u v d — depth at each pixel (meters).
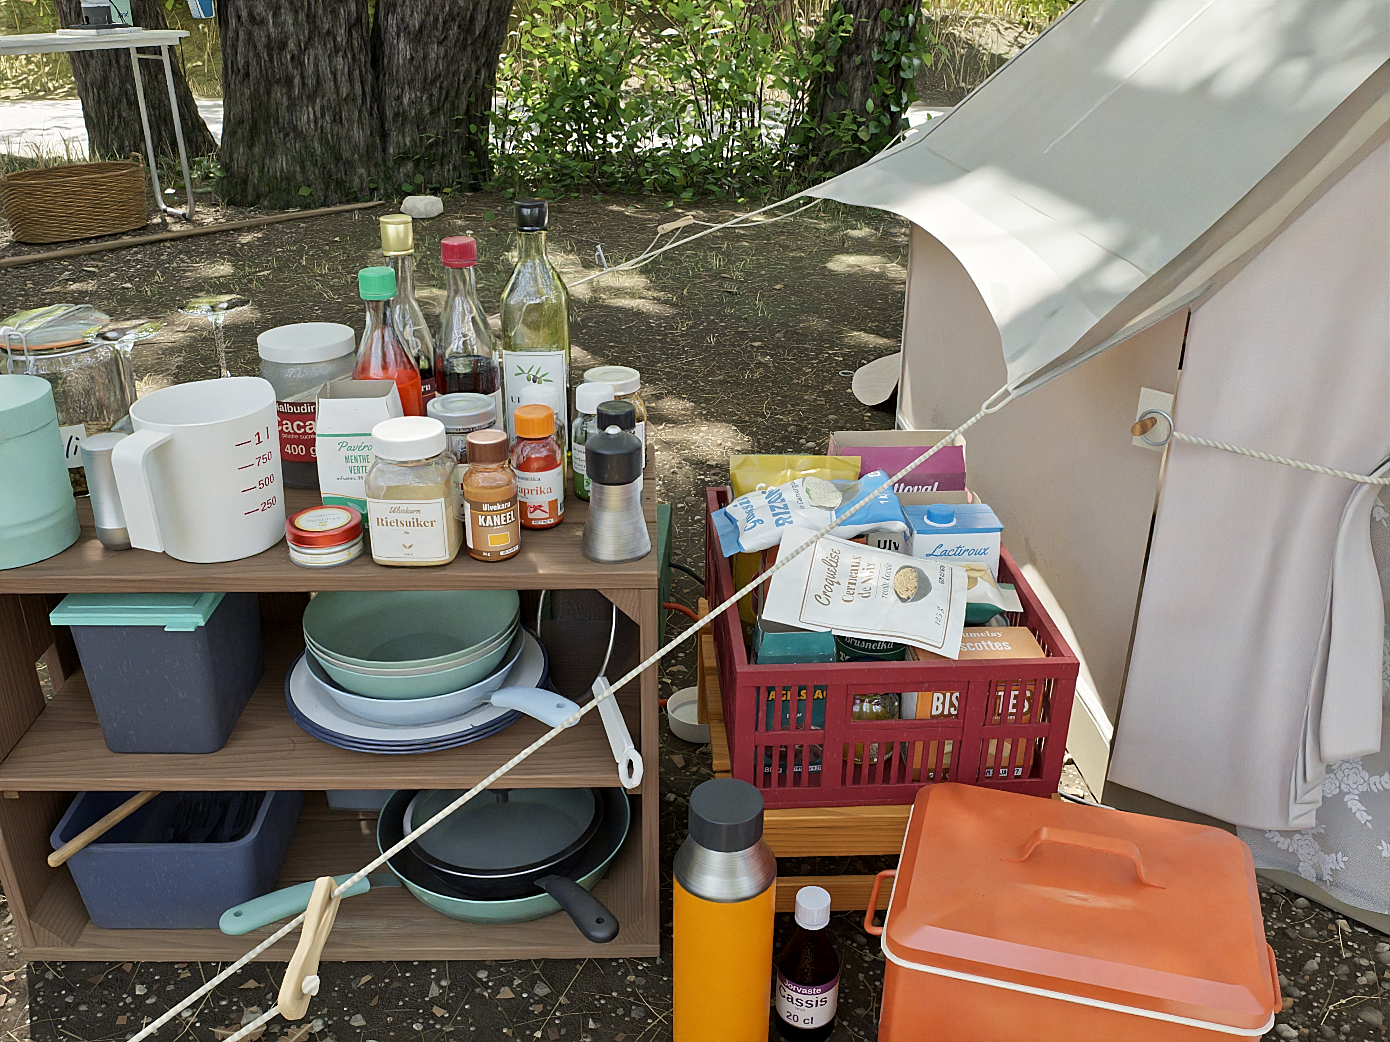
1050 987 0.859
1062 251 1.401
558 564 1.014
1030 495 1.642
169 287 3.625
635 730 1.155
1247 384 1.126
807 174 5.025
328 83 4.738
